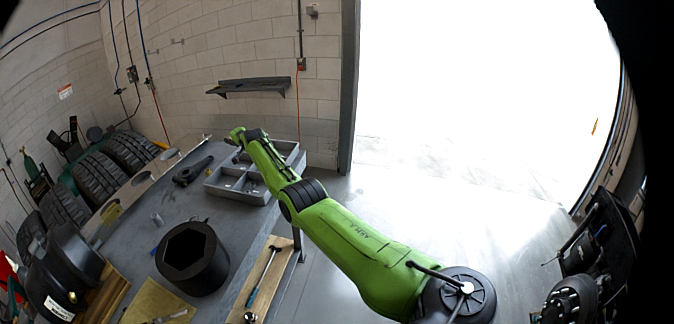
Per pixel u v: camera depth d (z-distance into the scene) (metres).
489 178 2.076
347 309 1.140
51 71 1.061
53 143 1.316
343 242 0.285
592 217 0.367
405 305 0.190
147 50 1.733
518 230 1.382
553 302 0.387
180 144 0.934
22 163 0.902
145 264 0.456
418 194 1.935
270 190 0.486
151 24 1.616
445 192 1.931
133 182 0.736
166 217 0.606
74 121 1.603
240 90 1.749
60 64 1.187
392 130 3.129
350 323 1.064
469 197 1.841
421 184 2.055
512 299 0.896
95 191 0.710
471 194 1.874
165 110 2.496
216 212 0.624
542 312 0.444
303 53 1.592
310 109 1.934
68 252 0.232
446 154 2.540
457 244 1.418
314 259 1.452
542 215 1.441
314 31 1.437
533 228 1.344
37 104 0.998
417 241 1.501
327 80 1.699
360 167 2.333
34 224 0.373
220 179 0.756
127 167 0.914
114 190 0.800
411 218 1.697
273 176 0.474
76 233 0.271
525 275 1.000
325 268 1.389
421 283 0.190
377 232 0.281
